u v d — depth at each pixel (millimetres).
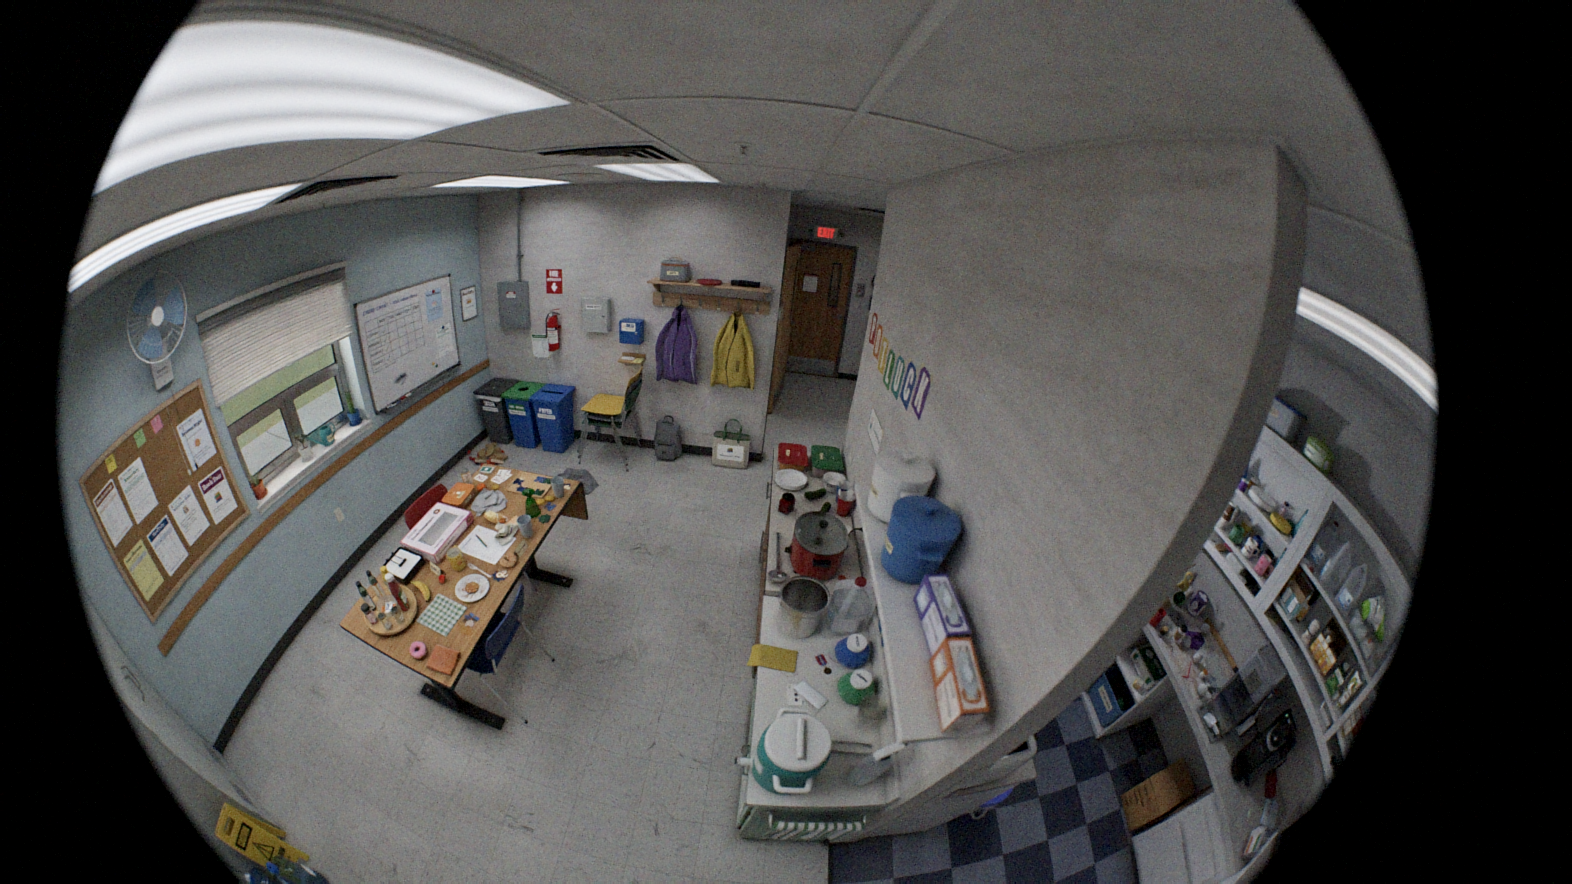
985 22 265
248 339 1232
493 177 2056
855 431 2426
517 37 366
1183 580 1423
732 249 3434
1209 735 704
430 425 3237
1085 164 522
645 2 326
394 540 2599
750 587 2824
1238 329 252
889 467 1176
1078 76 290
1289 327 199
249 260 1122
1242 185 196
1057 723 1701
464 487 2202
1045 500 660
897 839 1246
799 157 1476
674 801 1443
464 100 578
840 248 5842
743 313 3674
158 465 560
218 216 563
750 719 1920
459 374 3604
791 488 2372
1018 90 408
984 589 813
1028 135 584
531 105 712
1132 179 409
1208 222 274
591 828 1230
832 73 544
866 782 938
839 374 6714
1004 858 1000
